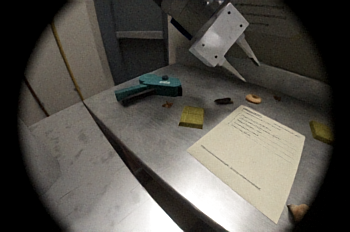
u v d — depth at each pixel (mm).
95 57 1650
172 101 451
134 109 417
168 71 690
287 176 226
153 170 253
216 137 317
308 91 426
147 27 1090
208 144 301
